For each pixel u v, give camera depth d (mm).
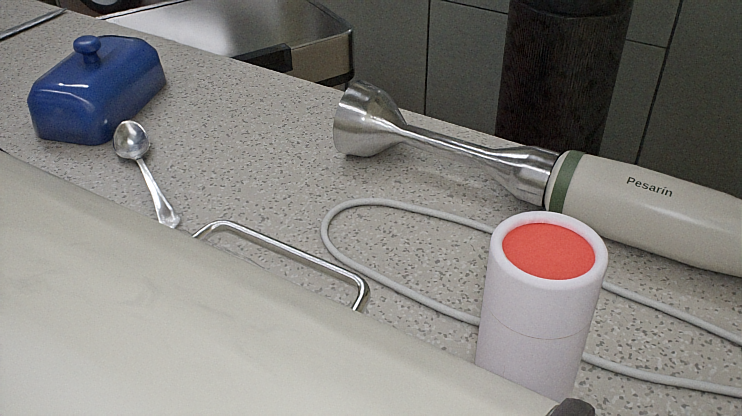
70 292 214
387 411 185
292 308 236
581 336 304
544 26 1308
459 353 410
